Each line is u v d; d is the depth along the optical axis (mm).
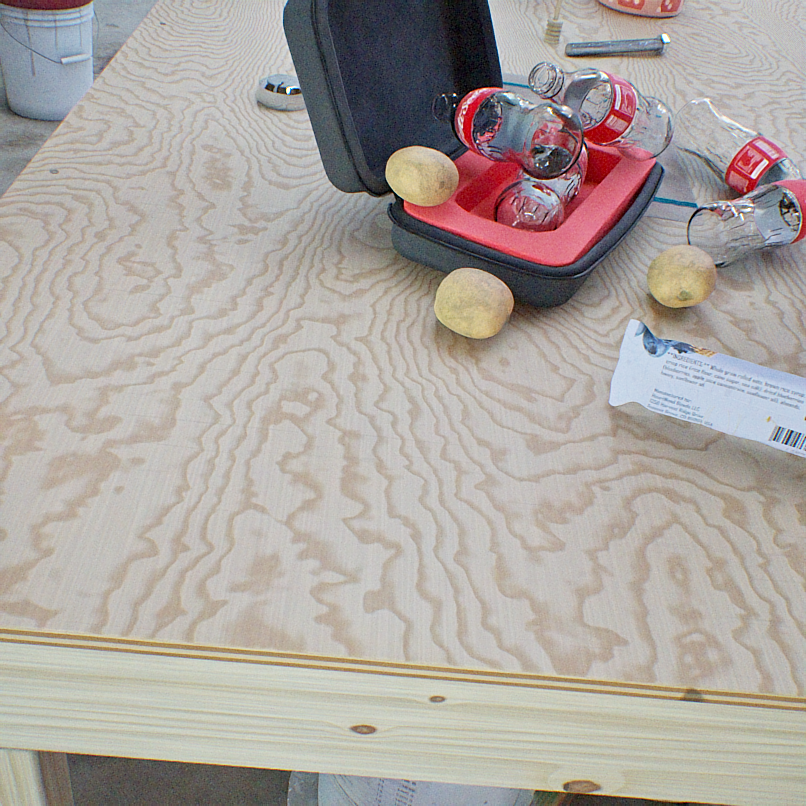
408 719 441
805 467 553
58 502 456
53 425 500
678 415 558
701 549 487
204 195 731
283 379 557
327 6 675
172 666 418
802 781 469
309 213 730
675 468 537
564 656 421
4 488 459
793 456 561
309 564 445
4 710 440
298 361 573
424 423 541
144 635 402
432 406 555
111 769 1307
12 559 425
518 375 591
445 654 414
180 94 889
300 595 430
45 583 417
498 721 441
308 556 449
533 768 465
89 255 640
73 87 2956
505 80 1038
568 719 439
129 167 753
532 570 460
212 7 1117
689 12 1392
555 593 450
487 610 437
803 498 531
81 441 493
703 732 445
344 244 697
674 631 441
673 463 541
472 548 467
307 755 460
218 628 410
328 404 544
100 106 843
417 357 593
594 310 667
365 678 422
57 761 506
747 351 649
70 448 487
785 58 1258
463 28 833
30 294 594
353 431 527
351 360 581
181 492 472
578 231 675
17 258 625
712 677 422
